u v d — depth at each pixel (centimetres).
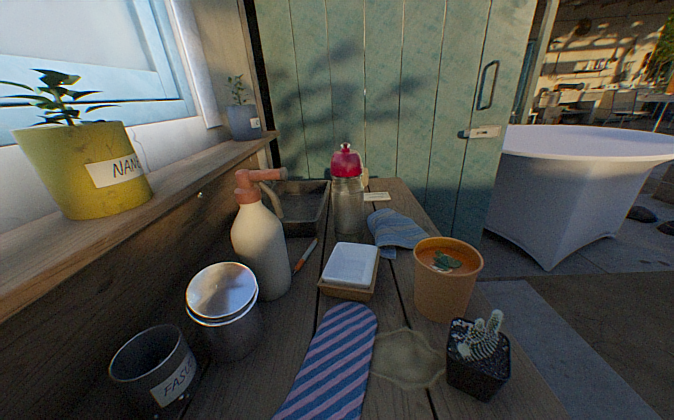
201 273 32.5
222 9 80.7
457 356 27.0
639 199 238.0
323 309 41.0
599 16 576.6
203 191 59.4
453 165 109.1
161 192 34.8
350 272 45.6
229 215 72.0
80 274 31.4
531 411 26.6
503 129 99.1
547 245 152.3
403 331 36.3
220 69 77.3
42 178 25.6
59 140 24.1
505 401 27.6
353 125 109.4
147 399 25.8
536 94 651.8
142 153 45.7
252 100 103.9
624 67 621.8
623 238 183.0
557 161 130.2
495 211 179.2
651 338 112.9
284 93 108.9
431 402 28.6
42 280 19.1
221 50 78.6
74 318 30.4
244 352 33.8
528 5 81.6
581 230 151.0
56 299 28.7
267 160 119.6
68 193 26.0
